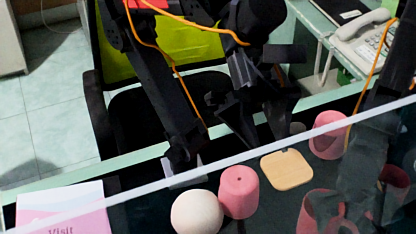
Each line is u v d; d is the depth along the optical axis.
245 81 0.678
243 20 0.652
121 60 1.640
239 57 0.686
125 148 1.556
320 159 1.117
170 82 0.950
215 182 1.072
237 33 0.677
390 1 1.490
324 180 1.074
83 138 2.169
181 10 0.743
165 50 1.699
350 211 0.912
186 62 1.764
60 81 2.444
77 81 2.444
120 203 1.023
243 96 0.653
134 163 1.122
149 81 0.929
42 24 2.789
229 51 0.703
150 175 1.087
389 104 0.751
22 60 2.389
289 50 0.617
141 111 1.668
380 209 0.766
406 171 1.036
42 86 2.418
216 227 0.925
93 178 1.081
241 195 0.944
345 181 0.759
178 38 1.689
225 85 1.763
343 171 0.754
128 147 1.557
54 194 1.025
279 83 0.689
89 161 2.075
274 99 0.716
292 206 1.026
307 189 1.057
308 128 1.186
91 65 2.533
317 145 1.122
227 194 0.955
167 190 1.058
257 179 0.966
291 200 1.037
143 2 0.770
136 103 1.697
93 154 2.103
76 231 0.961
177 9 0.749
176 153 0.987
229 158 1.121
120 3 0.853
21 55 2.368
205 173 1.078
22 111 2.293
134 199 1.041
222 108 0.665
